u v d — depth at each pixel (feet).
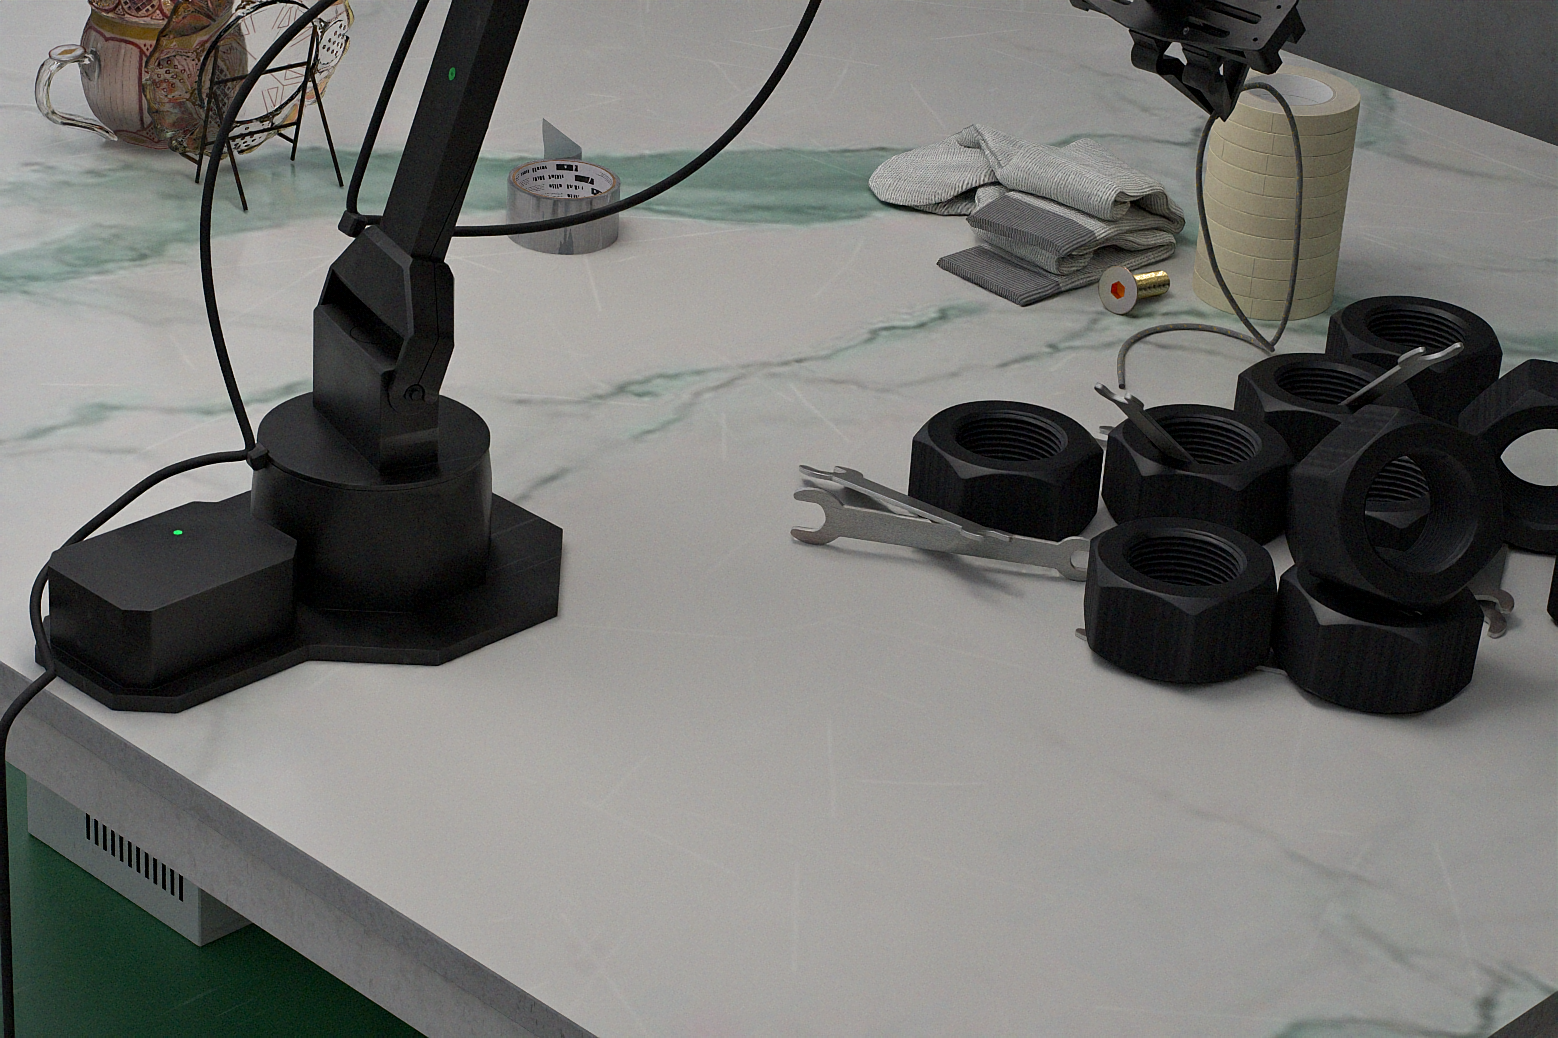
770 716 6.332
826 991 5.613
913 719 6.353
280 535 6.418
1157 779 6.227
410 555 6.463
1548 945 5.851
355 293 6.500
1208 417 7.113
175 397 7.287
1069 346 7.768
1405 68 9.592
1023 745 6.299
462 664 6.424
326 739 6.174
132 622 6.164
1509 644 6.726
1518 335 7.964
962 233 8.274
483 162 8.469
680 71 9.070
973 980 5.664
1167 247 8.213
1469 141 8.980
